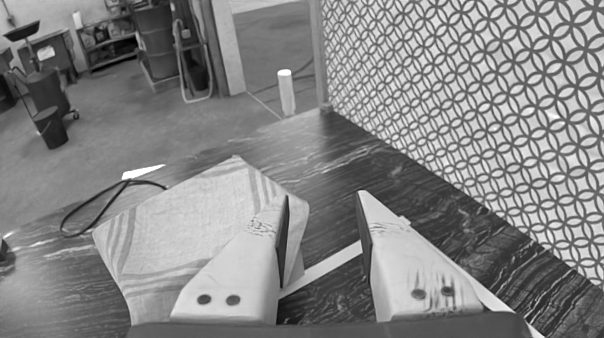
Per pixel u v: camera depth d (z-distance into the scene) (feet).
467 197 2.852
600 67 1.541
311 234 2.717
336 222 2.793
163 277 1.663
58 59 15.618
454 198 2.861
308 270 2.442
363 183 3.143
